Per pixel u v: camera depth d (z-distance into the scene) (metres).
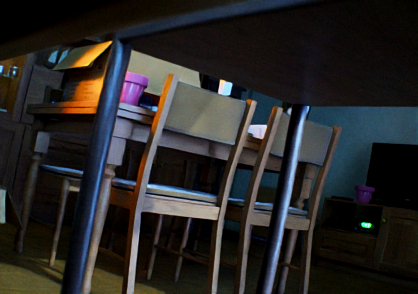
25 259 2.229
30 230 3.134
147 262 2.574
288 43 0.606
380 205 3.548
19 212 3.508
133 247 1.791
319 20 0.508
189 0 0.160
